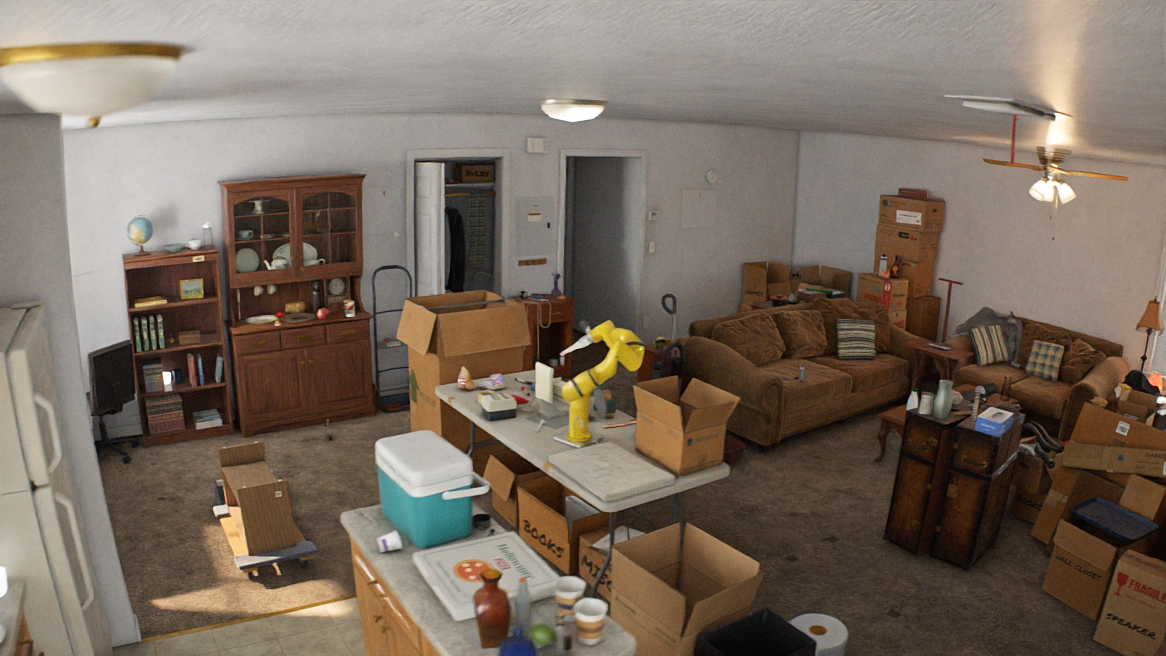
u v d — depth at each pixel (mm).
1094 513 3626
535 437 4025
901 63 1218
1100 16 610
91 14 722
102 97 993
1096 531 3637
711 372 5882
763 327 6290
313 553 3899
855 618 3625
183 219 5436
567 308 7167
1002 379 6075
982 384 6136
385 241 6449
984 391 5734
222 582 3727
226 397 5693
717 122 7997
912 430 4133
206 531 4225
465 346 4814
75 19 741
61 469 2472
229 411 5653
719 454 3708
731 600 2976
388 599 2499
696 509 4848
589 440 3972
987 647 3266
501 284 7162
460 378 4671
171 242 5419
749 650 3020
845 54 1194
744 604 3066
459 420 4997
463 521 2640
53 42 887
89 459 2863
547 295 7334
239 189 5324
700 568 3363
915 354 6630
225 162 5529
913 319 7464
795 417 5797
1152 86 1026
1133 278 5777
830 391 5973
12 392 2014
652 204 7945
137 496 4544
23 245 2546
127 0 672
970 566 3933
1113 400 5300
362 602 2793
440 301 5318
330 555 4122
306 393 5869
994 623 3453
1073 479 4095
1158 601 2973
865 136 8156
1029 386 5885
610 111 5649
